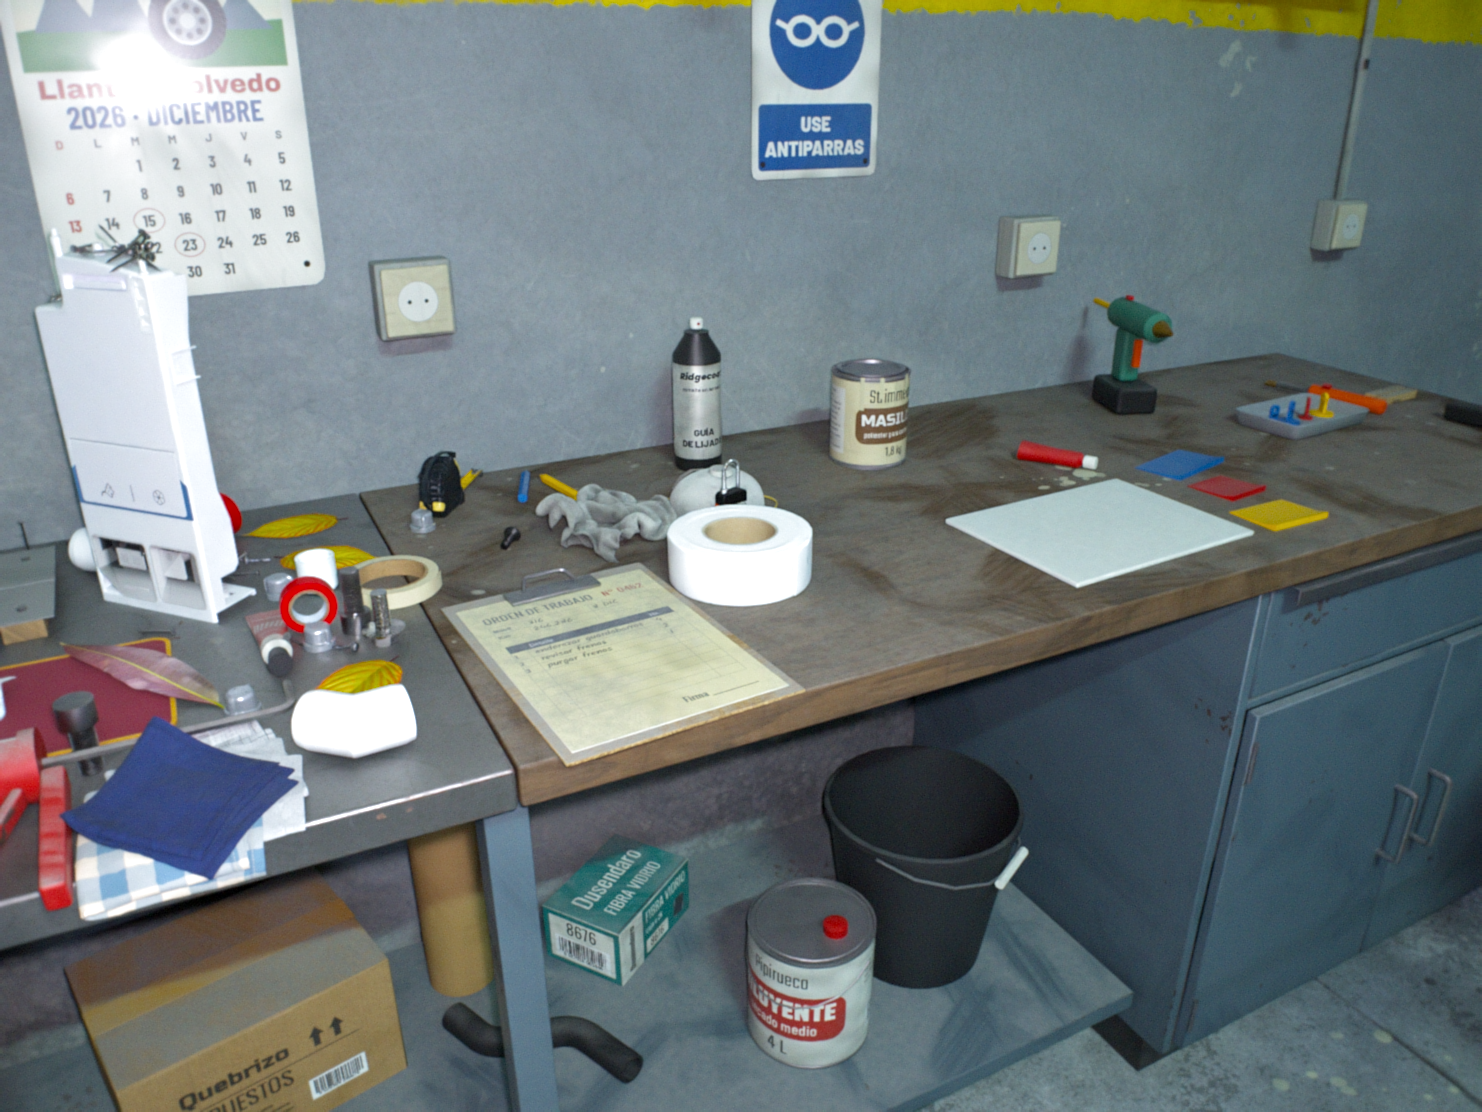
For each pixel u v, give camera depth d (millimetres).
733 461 1288
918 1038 1563
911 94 1649
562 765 907
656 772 1890
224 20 1218
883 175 1677
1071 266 1909
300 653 1064
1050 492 1470
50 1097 1453
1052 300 1916
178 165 1249
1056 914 1791
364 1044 1449
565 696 982
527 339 1517
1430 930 1966
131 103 1206
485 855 978
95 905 745
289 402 1403
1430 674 1550
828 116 1598
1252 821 1463
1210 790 1448
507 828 966
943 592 1187
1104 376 1855
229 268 1313
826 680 1016
